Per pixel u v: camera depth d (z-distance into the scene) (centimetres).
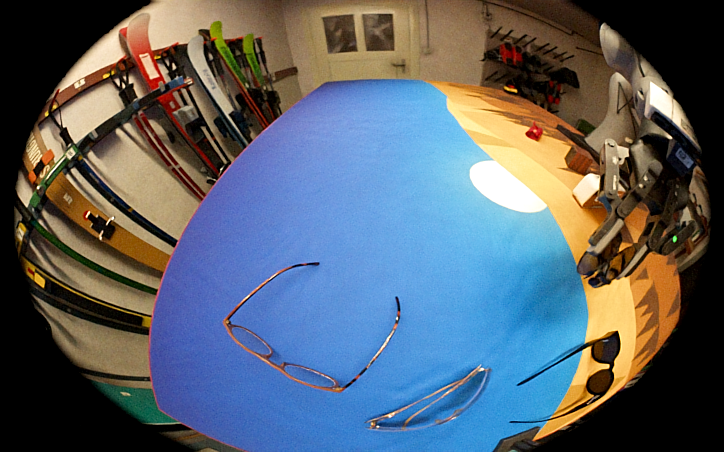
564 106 157.2
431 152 39.8
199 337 17.1
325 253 25.7
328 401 12.3
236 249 26.6
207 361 14.7
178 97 53.5
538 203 28.9
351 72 169.6
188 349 15.4
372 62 156.8
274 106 111.8
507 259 22.9
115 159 34.8
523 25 65.9
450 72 160.1
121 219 40.7
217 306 20.5
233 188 36.2
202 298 21.2
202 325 18.4
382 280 22.8
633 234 20.6
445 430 7.4
